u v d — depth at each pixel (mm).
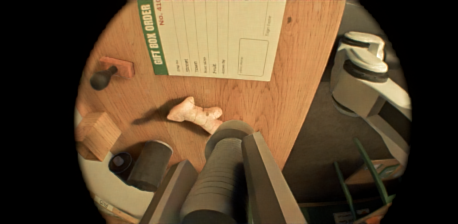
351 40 591
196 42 222
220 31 211
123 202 507
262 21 201
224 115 333
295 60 242
